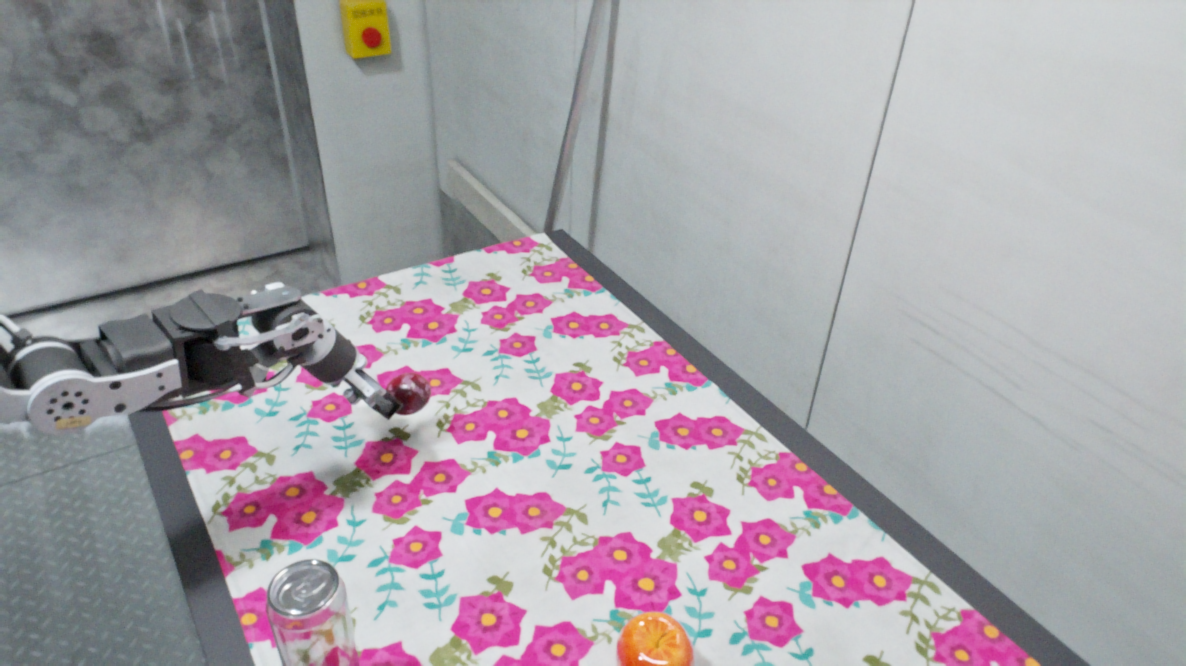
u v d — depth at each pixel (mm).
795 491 1088
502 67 2104
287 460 1103
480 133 2330
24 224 2469
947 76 1069
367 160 2559
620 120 1722
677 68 1519
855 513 1062
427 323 1355
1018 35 978
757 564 993
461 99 2374
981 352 1142
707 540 1018
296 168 2757
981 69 1028
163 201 2634
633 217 1783
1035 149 999
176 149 2575
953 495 1255
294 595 741
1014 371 1108
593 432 1162
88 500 2030
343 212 2606
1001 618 948
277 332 860
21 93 2303
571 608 936
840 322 1350
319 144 2459
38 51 2275
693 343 1336
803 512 1060
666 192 1655
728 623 928
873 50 1152
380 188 2628
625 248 1846
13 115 2320
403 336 1325
